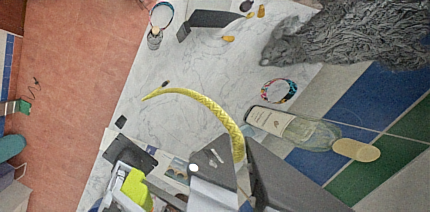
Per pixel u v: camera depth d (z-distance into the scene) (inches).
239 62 11.68
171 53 12.61
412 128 6.58
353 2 6.09
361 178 7.32
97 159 17.18
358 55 6.53
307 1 15.12
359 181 7.34
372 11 5.77
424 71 6.89
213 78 12.37
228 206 2.26
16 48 49.32
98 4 42.12
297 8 10.14
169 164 15.06
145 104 14.25
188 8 11.32
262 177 2.44
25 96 55.89
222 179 2.54
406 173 6.30
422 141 6.23
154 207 17.07
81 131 54.36
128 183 3.77
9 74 51.19
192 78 12.73
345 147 6.42
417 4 5.29
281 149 11.50
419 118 6.52
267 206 2.11
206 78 12.49
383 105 7.62
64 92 51.84
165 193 3.33
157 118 14.33
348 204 7.37
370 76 8.52
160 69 13.14
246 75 11.79
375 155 5.96
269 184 2.29
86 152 56.26
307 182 2.23
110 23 42.67
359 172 7.46
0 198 60.16
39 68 51.68
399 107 7.13
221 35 11.50
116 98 48.04
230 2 10.67
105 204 8.61
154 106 14.10
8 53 47.76
